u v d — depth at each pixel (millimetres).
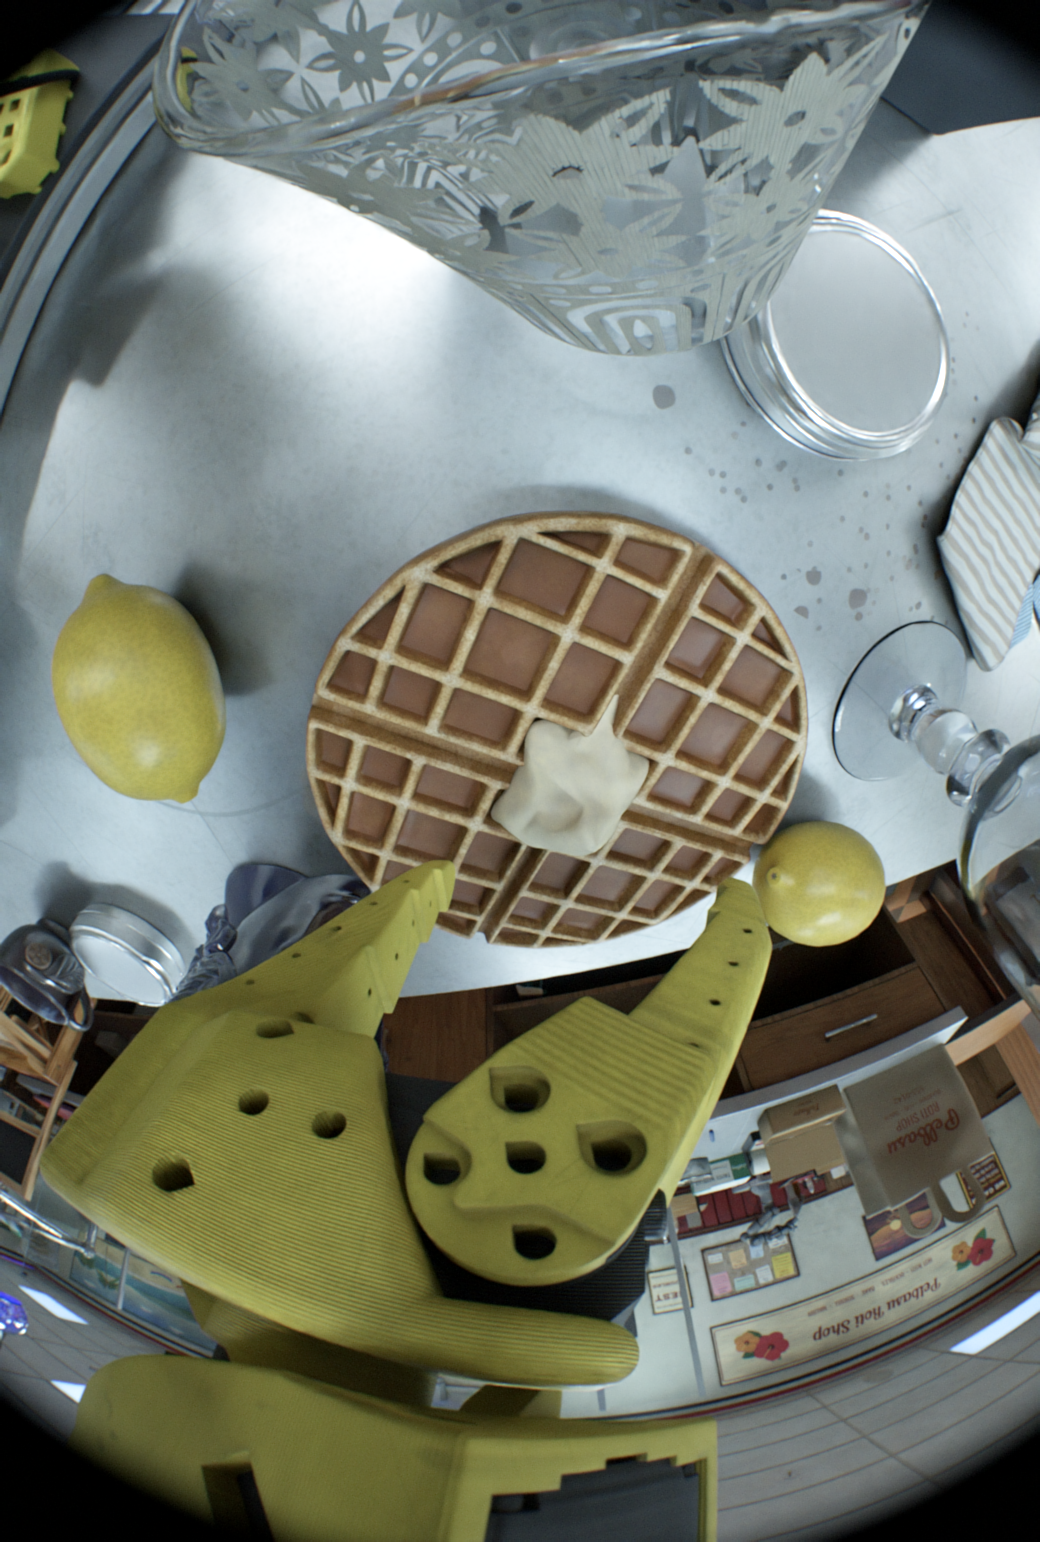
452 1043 1233
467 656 140
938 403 99
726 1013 61
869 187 75
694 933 243
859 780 199
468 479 130
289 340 102
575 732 157
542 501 135
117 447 108
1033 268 76
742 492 136
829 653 166
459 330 107
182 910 213
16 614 127
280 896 173
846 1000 1072
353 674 145
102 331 85
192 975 134
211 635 145
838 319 89
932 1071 887
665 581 134
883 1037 951
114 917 202
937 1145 716
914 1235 652
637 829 178
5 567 117
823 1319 2377
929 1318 1823
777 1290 2880
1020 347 99
